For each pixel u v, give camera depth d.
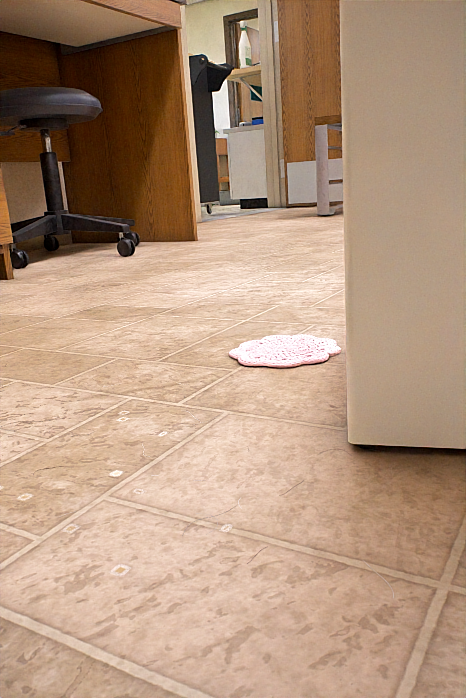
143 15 1.722
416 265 0.369
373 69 0.345
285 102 3.737
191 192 2.026
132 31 1.922
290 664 0.236
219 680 0.231
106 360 0.681
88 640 0.256
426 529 0.318
